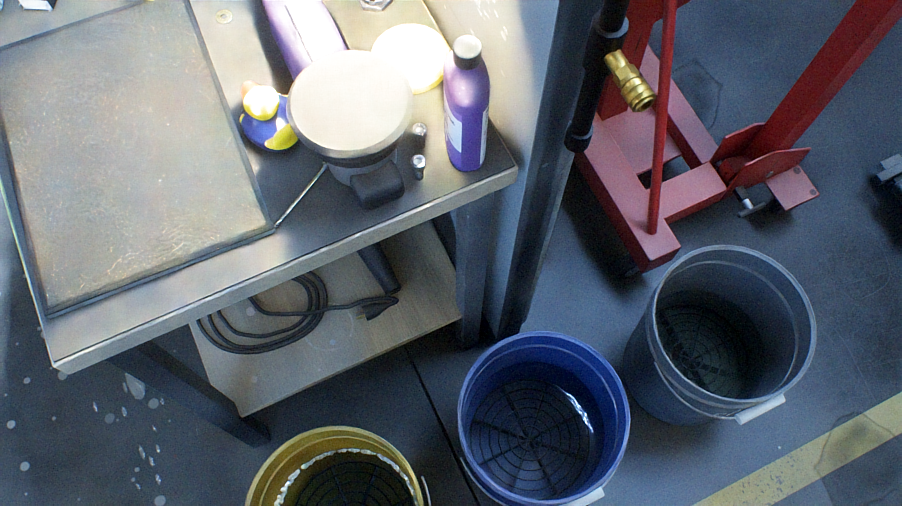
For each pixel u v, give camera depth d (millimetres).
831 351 1796
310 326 1544
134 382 1755
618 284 1854
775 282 1513
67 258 909
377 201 918
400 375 1767
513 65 887
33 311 1816
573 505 1402
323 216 948
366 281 1580
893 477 1689
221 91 998
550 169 1029
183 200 939
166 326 920
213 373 1506
